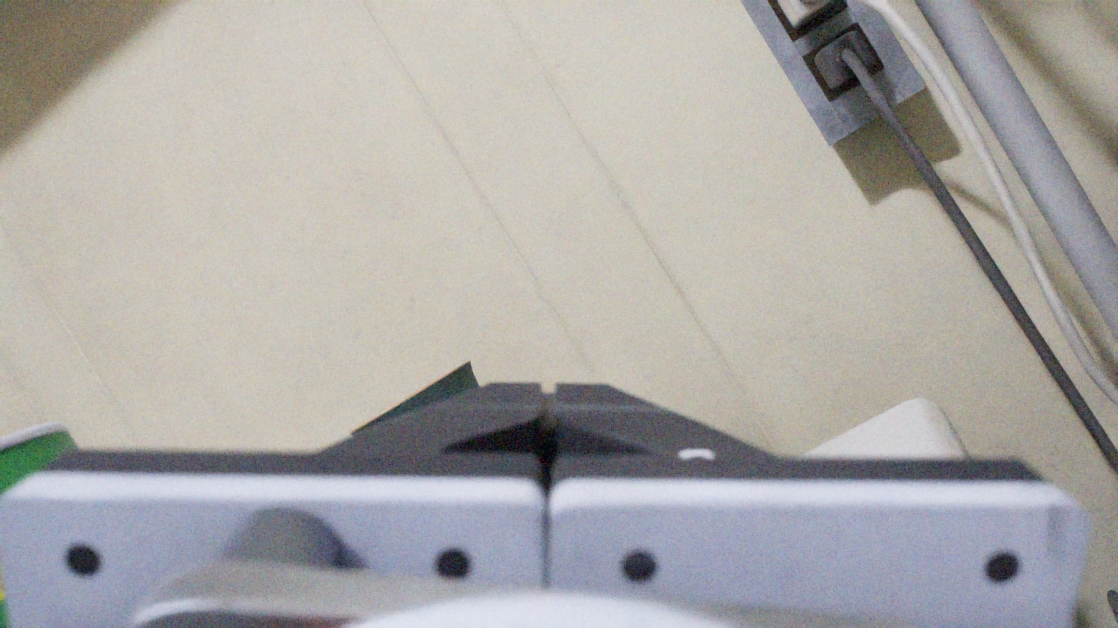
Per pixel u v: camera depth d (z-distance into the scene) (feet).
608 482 0.250
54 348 2.448
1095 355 1.847
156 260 2.321
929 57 1.414
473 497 0.240
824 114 1.755
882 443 1.492
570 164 2.026
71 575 0.241
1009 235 1.843
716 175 1.957
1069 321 1.453
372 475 0.253
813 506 0.240
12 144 2.359
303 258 2.223
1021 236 1.435
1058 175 1.688
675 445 0.381
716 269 1.995
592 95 1.987
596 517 0.239
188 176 2.255
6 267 2.436
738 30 1.892
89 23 2.241
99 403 2.447
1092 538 1.914
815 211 1.923
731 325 2.010
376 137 2.121
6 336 2.479
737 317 2.003
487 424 0.407
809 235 1.935
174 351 2.359
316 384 2.279
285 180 2.195
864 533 0.242
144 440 2.434
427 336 2.184
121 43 2.230
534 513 0.239
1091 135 1.774
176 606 0.179
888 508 0.240
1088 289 1.740
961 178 1.844
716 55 1.911
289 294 2.250
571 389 0.473
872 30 1.707
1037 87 1.781
